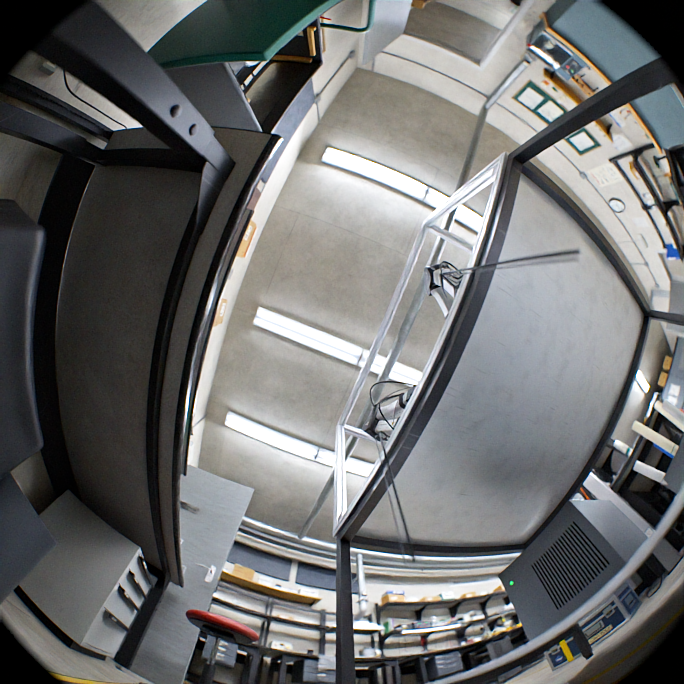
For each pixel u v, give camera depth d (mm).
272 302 2626
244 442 2978
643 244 1762
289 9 173
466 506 694
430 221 1156
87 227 471
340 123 2178
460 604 2468
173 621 641
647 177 818
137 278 518
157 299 532
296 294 2612
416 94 2044
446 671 1003
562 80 739
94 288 516
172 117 212
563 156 1795
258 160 466
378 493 625
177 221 492
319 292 2611
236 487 2077
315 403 2865
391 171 2267
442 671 1013
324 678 915
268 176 1836
